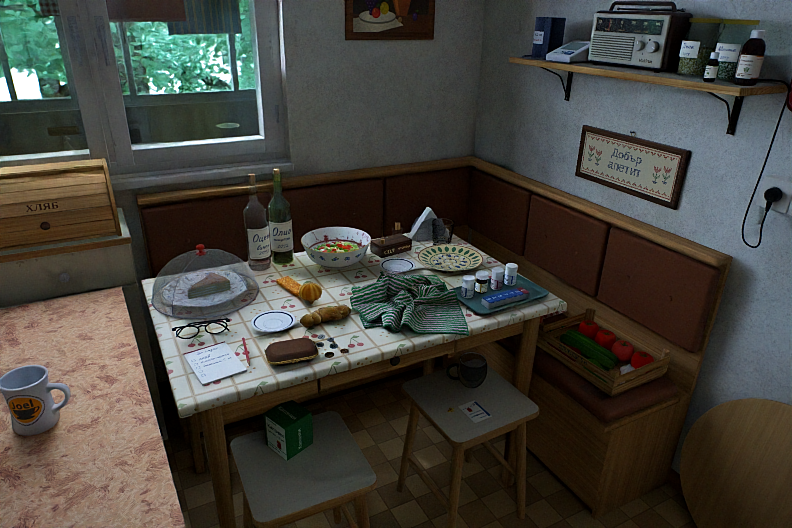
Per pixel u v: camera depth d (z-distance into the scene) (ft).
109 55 6.298
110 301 5.642
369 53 7.596
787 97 4.798
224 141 7.252
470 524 6.148
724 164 5.464
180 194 6.888
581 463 6.161
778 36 4.843
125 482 3.541
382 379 8.372
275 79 7.299
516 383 6.035
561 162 7.364
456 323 5.103
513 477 6.612
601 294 6.830
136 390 4.372
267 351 4.533
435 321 5.139
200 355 4.572
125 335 5.080
